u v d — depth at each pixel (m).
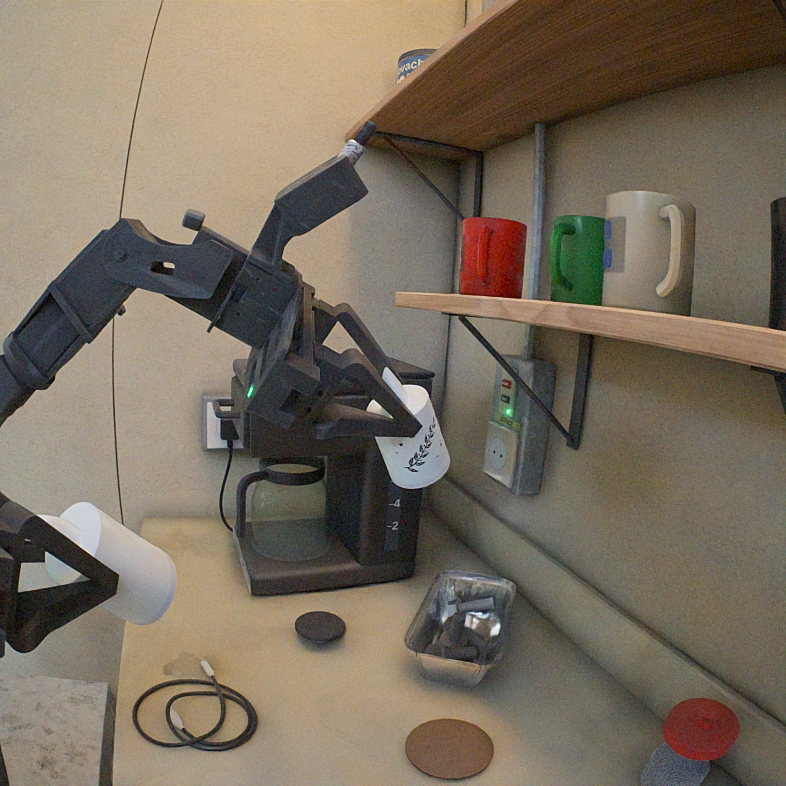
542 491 0.777
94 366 0.863
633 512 0.589
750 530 0.417
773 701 0.337
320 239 0.964
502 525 0.851
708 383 0.484
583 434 0.690
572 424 0.704
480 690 0.555
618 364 0.625
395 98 0.684
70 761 0.434
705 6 0.285
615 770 0.397
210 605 0.689
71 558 0.163
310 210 0.268
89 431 0.879
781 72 0.325
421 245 1.033
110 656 0.963
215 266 0.276
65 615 0.160
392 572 0.804
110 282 0.266
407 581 0.821
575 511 0.699
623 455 0.613
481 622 0.707
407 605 0.749
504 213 0.875
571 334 0.716
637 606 0.563
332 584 0.767
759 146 0.382
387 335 1.045
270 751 0.431
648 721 0.466
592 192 0.654
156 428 0.925
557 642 0.652
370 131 0.272
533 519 0.796
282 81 0.872
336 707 0.514
